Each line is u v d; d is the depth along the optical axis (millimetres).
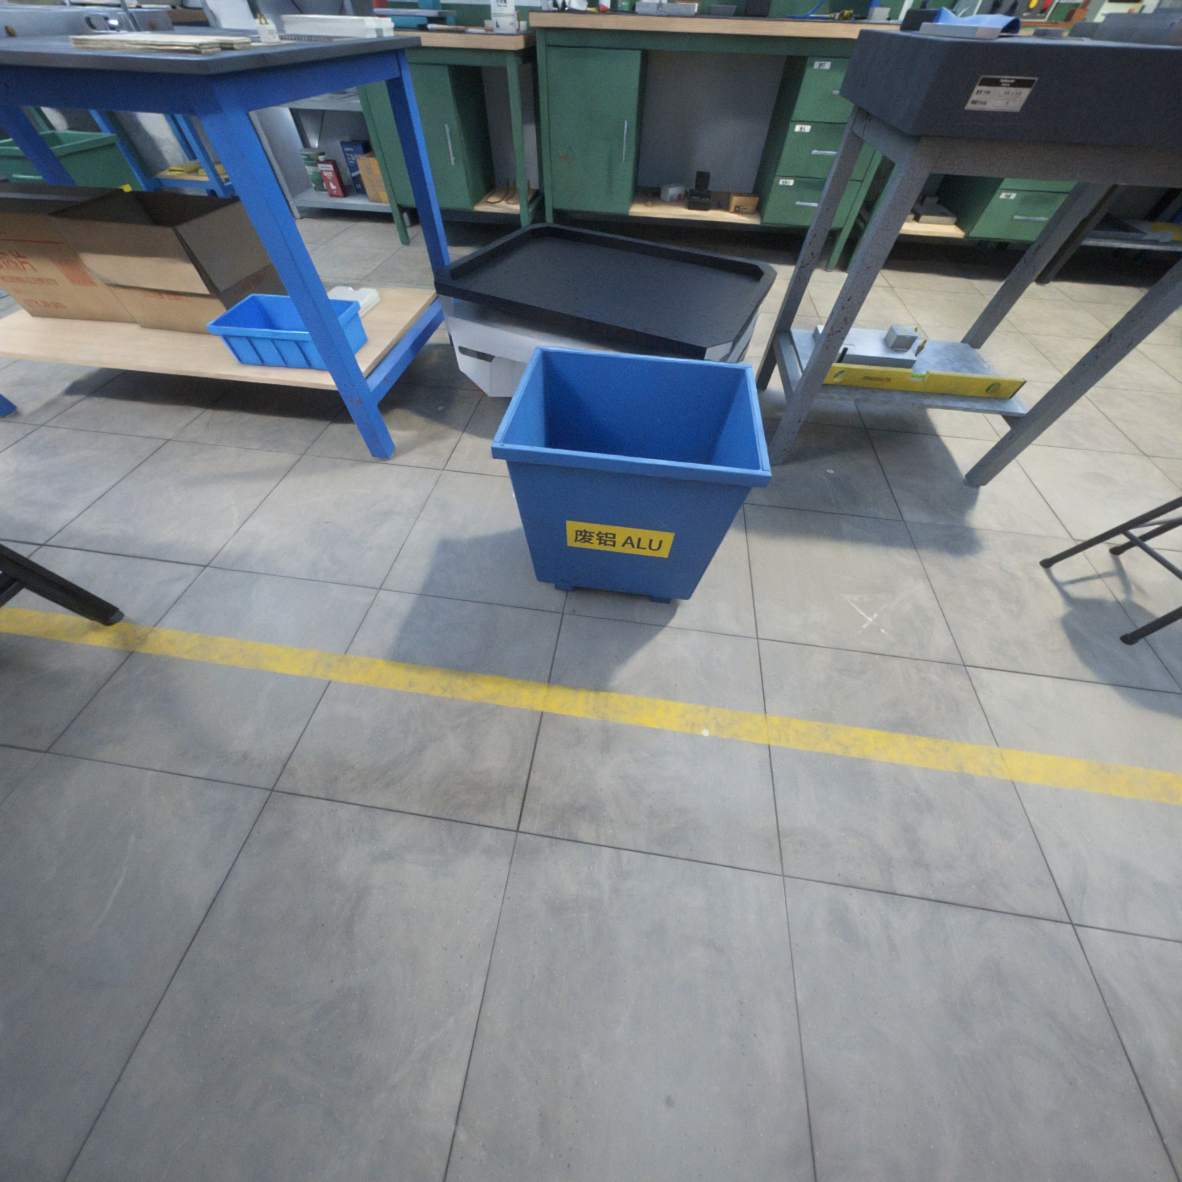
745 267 1382
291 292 938
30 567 815
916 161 762
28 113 2755
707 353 1038
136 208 1301
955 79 660
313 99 2304
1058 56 629
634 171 2299
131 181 2114
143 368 1233
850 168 1092
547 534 836
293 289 932
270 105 792
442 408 1509
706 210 2348
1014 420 1184
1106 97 654
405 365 1353
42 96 727
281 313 1303
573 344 1223
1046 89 655
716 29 1745
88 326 1359
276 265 896
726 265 1401
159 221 1343
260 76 766
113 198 1245
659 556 844
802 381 1133
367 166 2517
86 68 661
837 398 1186
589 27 1786
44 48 680
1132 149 719
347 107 2288
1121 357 968
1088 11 1879
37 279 1288
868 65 896
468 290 1199
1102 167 740
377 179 2559
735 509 702
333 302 1261
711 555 819
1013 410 1153
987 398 1187
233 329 1143
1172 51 613
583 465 650
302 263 903
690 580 905
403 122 1224
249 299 1257
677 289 1308
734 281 1356
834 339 1021
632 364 829
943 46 645
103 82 702
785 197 2156
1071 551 1070
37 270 1266
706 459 981
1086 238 2205
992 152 743
